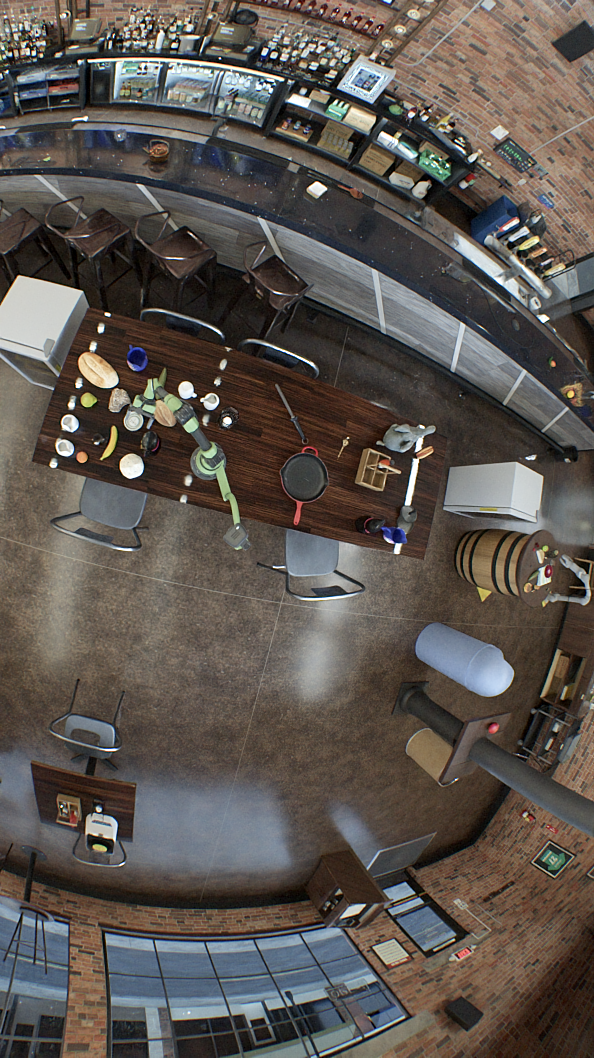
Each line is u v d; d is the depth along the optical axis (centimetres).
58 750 216.2
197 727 258.7
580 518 446.0
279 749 283.6
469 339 269.7
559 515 420.0
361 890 238.1
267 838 280.5
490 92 144.2
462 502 311.8
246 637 272.8
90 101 176.5
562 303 447.5
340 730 304.6
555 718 375.4
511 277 224.0
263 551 276.8
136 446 160.9
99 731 191.8
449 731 256.3
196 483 171.0
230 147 154.3
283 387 185.2
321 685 296.2
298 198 169.4
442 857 379.5
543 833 297.5
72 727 185.1
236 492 177.8
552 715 418.6
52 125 107.0
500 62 89.8
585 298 425.6
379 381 310.8
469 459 350.5
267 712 279.4
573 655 394.2
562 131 144.8
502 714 238.7
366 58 135.7
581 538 449.2
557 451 409.4
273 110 240.5
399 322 280.4
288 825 288.5
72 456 150.3
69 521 227.5
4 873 140.3
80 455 148.6
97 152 125.1
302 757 291.7
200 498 171.8
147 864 233.2
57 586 224.0
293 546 217.9
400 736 331.0
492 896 237.9
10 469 210.9
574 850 217.2
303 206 170.6
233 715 269.2
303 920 239.8
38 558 219.1
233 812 268.2
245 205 160.5
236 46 130.9
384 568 314.8
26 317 141.8
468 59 105.9
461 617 352.1
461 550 331.0
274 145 271.1
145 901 219.1
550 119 137.6
